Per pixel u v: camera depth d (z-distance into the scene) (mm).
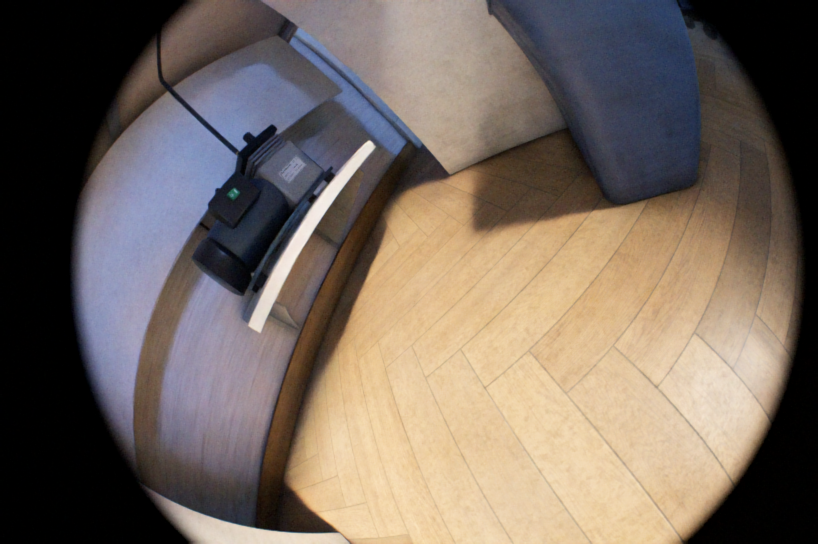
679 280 154
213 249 236
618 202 247
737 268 92
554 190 351
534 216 352
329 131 716
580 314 226
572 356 207
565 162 367
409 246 557
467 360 290
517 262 327
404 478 228
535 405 203
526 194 392
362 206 806
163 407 181
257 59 333
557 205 331
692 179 158
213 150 295
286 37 445
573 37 101
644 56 81
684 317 135
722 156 121
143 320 155
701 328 114
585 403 170
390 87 431
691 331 123
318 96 522
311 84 499
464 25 273
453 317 348
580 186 317
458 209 509
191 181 259
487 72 360
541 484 143
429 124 508
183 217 250
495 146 519
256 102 367
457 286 380
